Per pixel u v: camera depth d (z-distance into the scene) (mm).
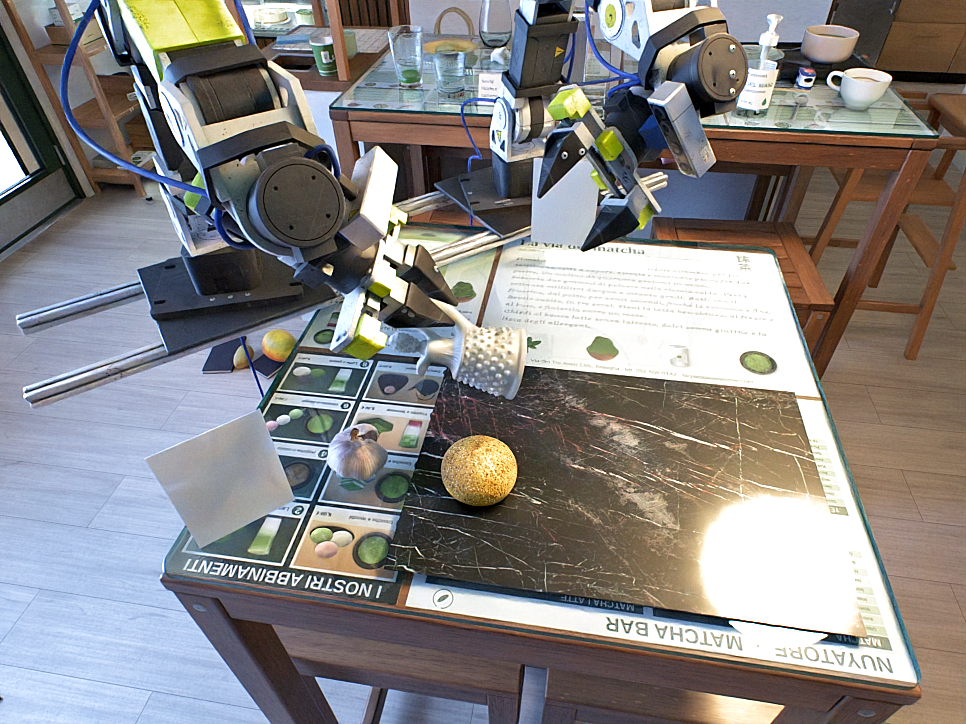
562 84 832
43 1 2926
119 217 3143
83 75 3195
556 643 485
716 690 509
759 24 2002
